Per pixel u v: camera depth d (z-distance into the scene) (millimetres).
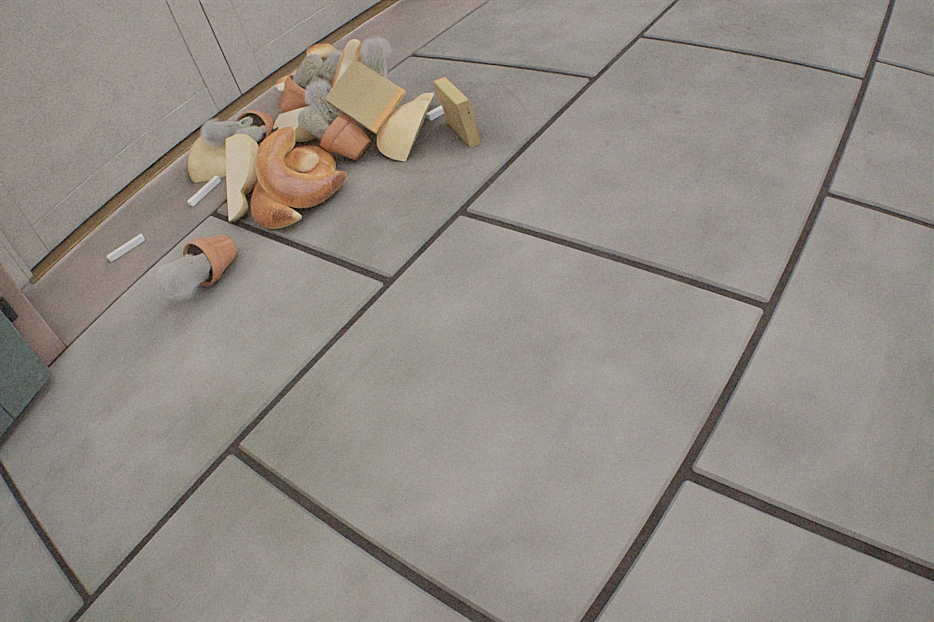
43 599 745
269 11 1603
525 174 1098
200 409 917
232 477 820
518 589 637
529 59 1381
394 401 843
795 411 684
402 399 842
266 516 768
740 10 1353
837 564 555
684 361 772
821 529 590
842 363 705
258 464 832
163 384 972
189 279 1001
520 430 768
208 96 1555
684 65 1230
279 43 1657
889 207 847
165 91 1464
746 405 708
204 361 983
